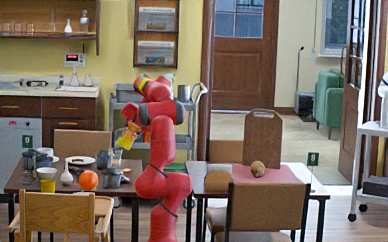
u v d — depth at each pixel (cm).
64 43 639.7
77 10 633.7
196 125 660.8
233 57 1077.8
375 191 598.6
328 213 626.8
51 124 601.9
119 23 640.6
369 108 679.3
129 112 402.9
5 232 545.8
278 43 1079.1
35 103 598.0
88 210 329.9
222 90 1085.4
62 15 633.3
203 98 656.0
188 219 460.9
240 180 419.6
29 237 363.1
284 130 967.5
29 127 600.8
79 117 602.7
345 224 599.0
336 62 1090.5
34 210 329.4
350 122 729.2
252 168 427.0
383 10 655.4
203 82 653.7
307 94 1069.0
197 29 646.8
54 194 328.3
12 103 596.4
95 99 601.3
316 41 1083.0
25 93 594.6
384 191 595.1
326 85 920.7
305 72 1089.4
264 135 446.5
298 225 385.4
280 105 1094.7
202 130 660.7
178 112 352.0
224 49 1074.5
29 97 596.8
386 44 662.1
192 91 646.5
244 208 379.9
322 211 400.4
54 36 614.6
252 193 377.5
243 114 1068.5
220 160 472.7
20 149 603.2
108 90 649.5
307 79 1091.4
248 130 449.4
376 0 662.8
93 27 637.2
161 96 357.2
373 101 671.8
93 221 330.1
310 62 1087.5
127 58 646.2
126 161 451.4
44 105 598.8
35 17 631.7
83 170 418.8
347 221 606.8
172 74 610.1
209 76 670.5
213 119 1021.9
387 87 592.3
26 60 639.4
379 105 669.8
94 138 481.6
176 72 651.6
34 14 631.2
